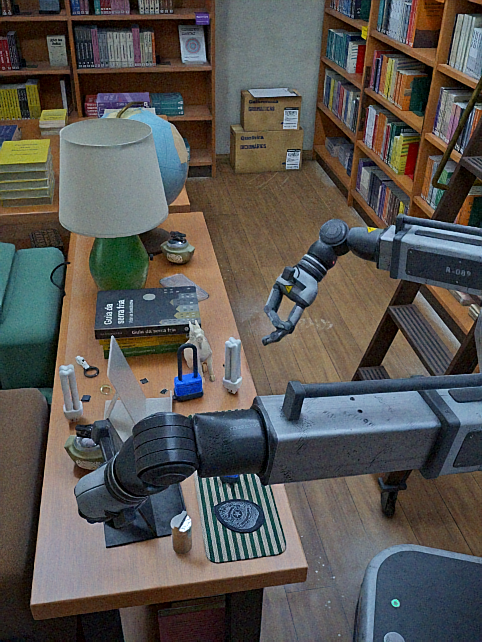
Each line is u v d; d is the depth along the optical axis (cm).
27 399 133.5
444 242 114.5
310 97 456.3
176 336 139.1
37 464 121.9
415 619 145.8
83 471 111.7
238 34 424.0
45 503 105.7
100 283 155.0
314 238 369.2
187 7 408.3
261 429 63.5
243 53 431.4
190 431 63.0
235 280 327.0
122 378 133.6
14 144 218.2
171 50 421.4
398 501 207.8
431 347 187.0
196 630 130.0
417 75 315.4
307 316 299.8
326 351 276.7
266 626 171.1
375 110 358.9
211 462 61.9
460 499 208.9
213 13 386.7
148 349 139.8
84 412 124.6
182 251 171.9
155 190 142.9
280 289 127.7
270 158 453.1
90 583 93.4
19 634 107.1
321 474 66.8
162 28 412.8
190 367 136.0
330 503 206.7
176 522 94.9
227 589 96.0
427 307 308.2
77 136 147.2
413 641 141.4
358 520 201.1
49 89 422.0
